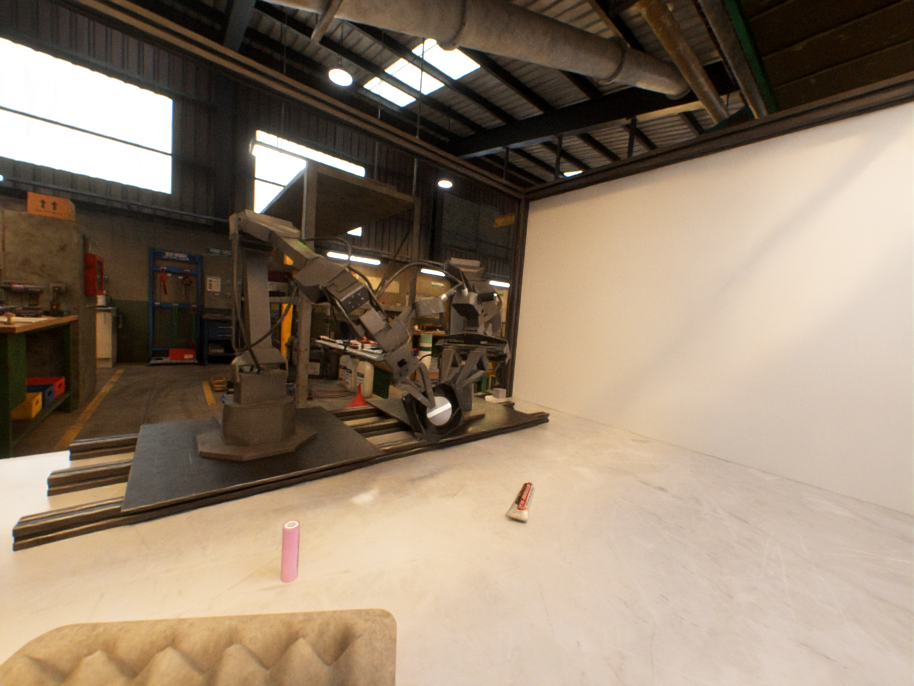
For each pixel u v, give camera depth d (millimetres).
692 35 4386
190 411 3479
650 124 6697
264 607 354
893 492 673
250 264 685
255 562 414
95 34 5303
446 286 9828
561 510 581
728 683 311
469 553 458
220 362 6330
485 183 1212
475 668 308
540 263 1324
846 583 454
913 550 541
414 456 757
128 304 5670
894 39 1691
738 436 857
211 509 512
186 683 255
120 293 5596
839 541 551
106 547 420
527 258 1373
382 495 586
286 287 2405
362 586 390
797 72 1943
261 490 567
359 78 7002
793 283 785
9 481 545
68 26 5126
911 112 662
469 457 774
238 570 400
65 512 437
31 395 2606
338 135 7750
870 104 677
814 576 463
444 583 403
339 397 1929
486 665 311
